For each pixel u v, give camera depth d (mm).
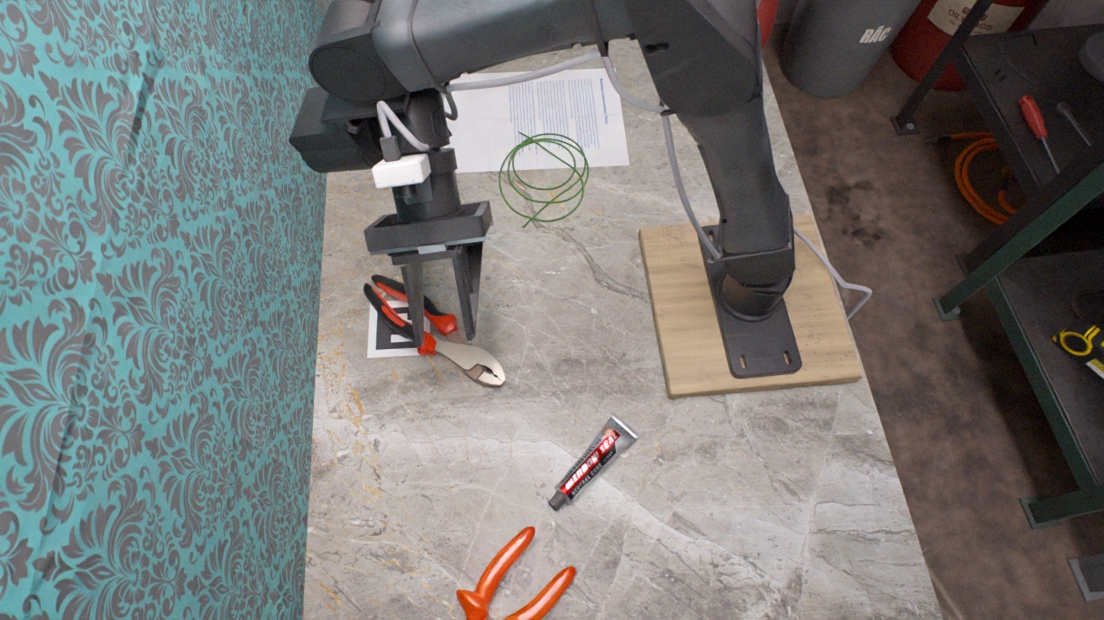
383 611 627
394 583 638
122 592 352
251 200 584
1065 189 1315
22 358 294
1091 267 1405
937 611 625
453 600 631
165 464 407
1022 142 1427
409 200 546
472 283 604
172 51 459
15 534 281
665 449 694
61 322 322
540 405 715
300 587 625
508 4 411
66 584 309
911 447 1439
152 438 395
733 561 646
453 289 777
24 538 286
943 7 1714
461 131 880
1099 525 1365
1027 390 1494
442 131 549
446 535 657
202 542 444
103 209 364
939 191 1734
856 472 683
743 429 703
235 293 534
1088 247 1659
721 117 462
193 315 459
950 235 1675
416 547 652
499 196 834
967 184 1729
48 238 318
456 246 566
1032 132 1439
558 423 707
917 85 1896
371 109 510
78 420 329
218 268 506
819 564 644
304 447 672
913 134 1817
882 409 1476
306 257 733
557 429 704
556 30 419
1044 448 1436
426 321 759
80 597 318
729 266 642
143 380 390
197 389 456
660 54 405
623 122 886
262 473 558
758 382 708
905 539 654
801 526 660
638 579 639
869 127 1828
